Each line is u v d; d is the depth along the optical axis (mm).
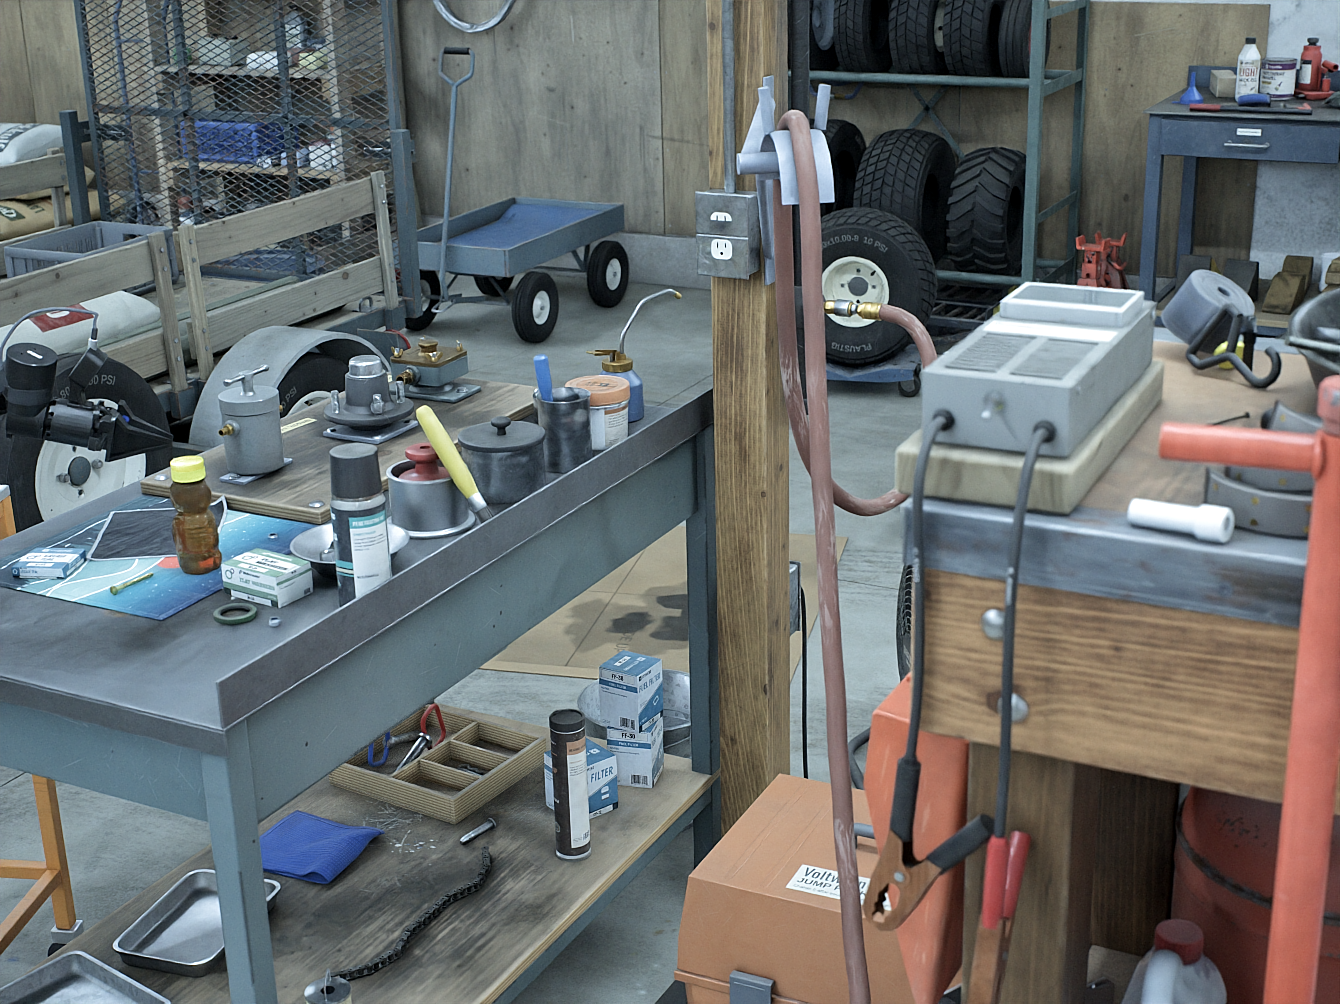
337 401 2799
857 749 3697
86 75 5670
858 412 5812
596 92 7377
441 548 2267
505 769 3073
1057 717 1434
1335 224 6240
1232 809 1777
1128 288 6480
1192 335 1754
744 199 2644
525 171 7646
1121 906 1990
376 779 3049
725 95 2633
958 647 1455
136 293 5406
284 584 2243
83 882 3299
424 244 6615
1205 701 1373
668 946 3063
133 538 2474
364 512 2166
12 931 2802
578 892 2780
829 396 5983
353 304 5269
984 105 6662
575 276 7675
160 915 2725
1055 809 1504
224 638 2164
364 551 2181
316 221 4916
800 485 5184
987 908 1451
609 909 3172
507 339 6759
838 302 2741
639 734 3044
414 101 7792
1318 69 5921
